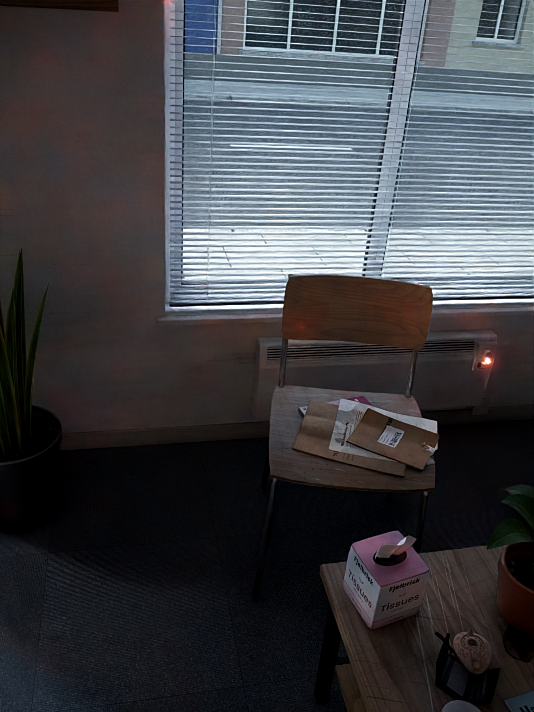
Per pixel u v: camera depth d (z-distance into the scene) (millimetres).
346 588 1302
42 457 1831
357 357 2275
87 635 1659
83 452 2307
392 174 2090
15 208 1877
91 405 2254
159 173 1910
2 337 1633
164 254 2036
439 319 2365
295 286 1773
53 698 1504
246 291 2198
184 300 2237
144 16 1699
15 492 1844
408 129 2026
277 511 2112
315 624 1738
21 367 1886
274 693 1556
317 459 1647
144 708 1500
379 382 2348
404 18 1944
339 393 1926
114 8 1663
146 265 2042
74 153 1835
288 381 2266
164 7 1786
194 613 1743
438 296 2370
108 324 2116
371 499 2193
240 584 1840
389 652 1192
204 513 2081
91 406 2256
